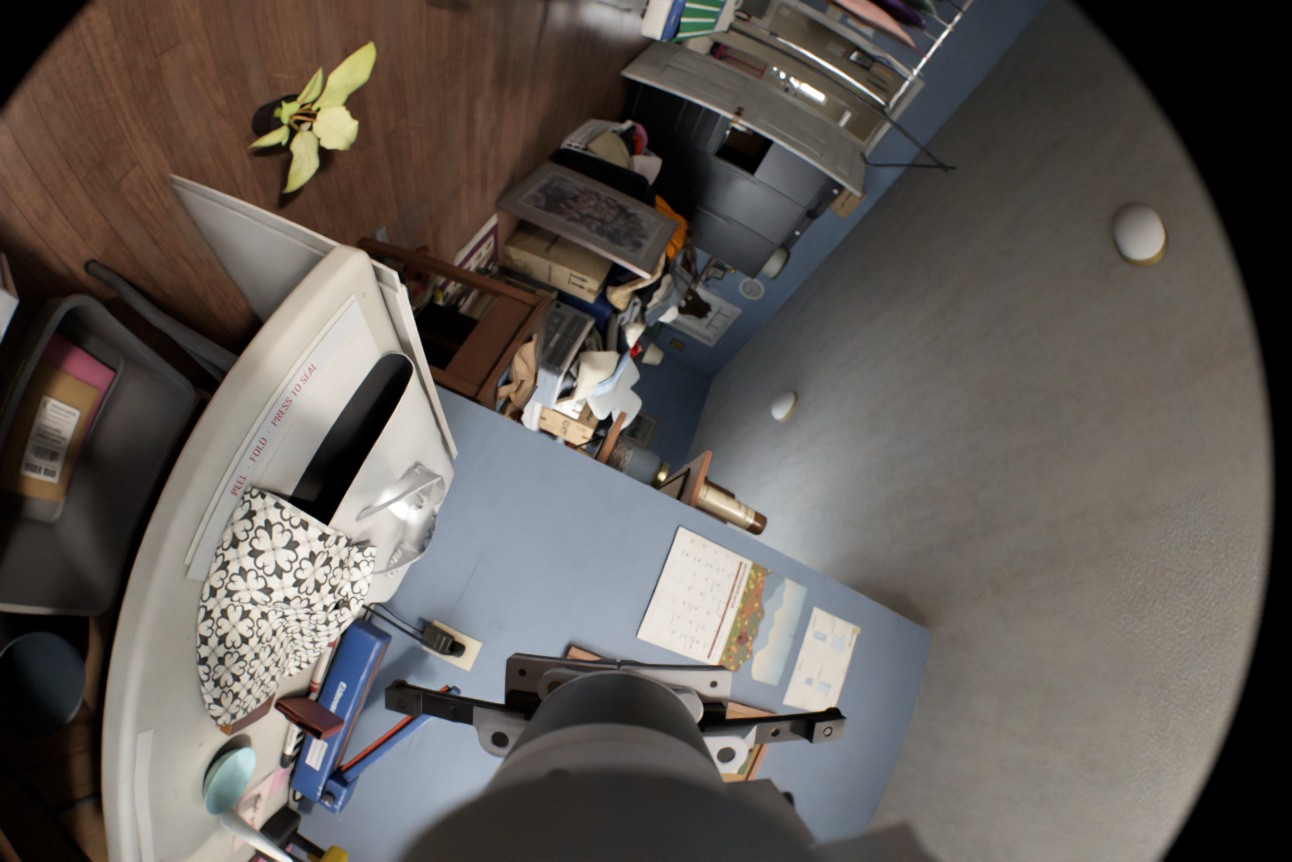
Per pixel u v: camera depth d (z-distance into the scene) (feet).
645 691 0.312
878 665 3.037
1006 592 2.456
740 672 2.781
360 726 2.183
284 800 1.509
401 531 1.771
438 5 1.638
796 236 9.646
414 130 2.891
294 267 1.255
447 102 2.955
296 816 1.477
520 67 3.429
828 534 6.253
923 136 4.979
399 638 2.428
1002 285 3.206
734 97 6.095
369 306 1.033
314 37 1.092
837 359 8.114
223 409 0.691
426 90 2.553
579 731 0.220
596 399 9.180
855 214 8.529
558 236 7.278
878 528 5.044
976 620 2.724
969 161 3.619
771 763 2.611
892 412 5.594
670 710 0.282
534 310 3.368
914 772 2.456
